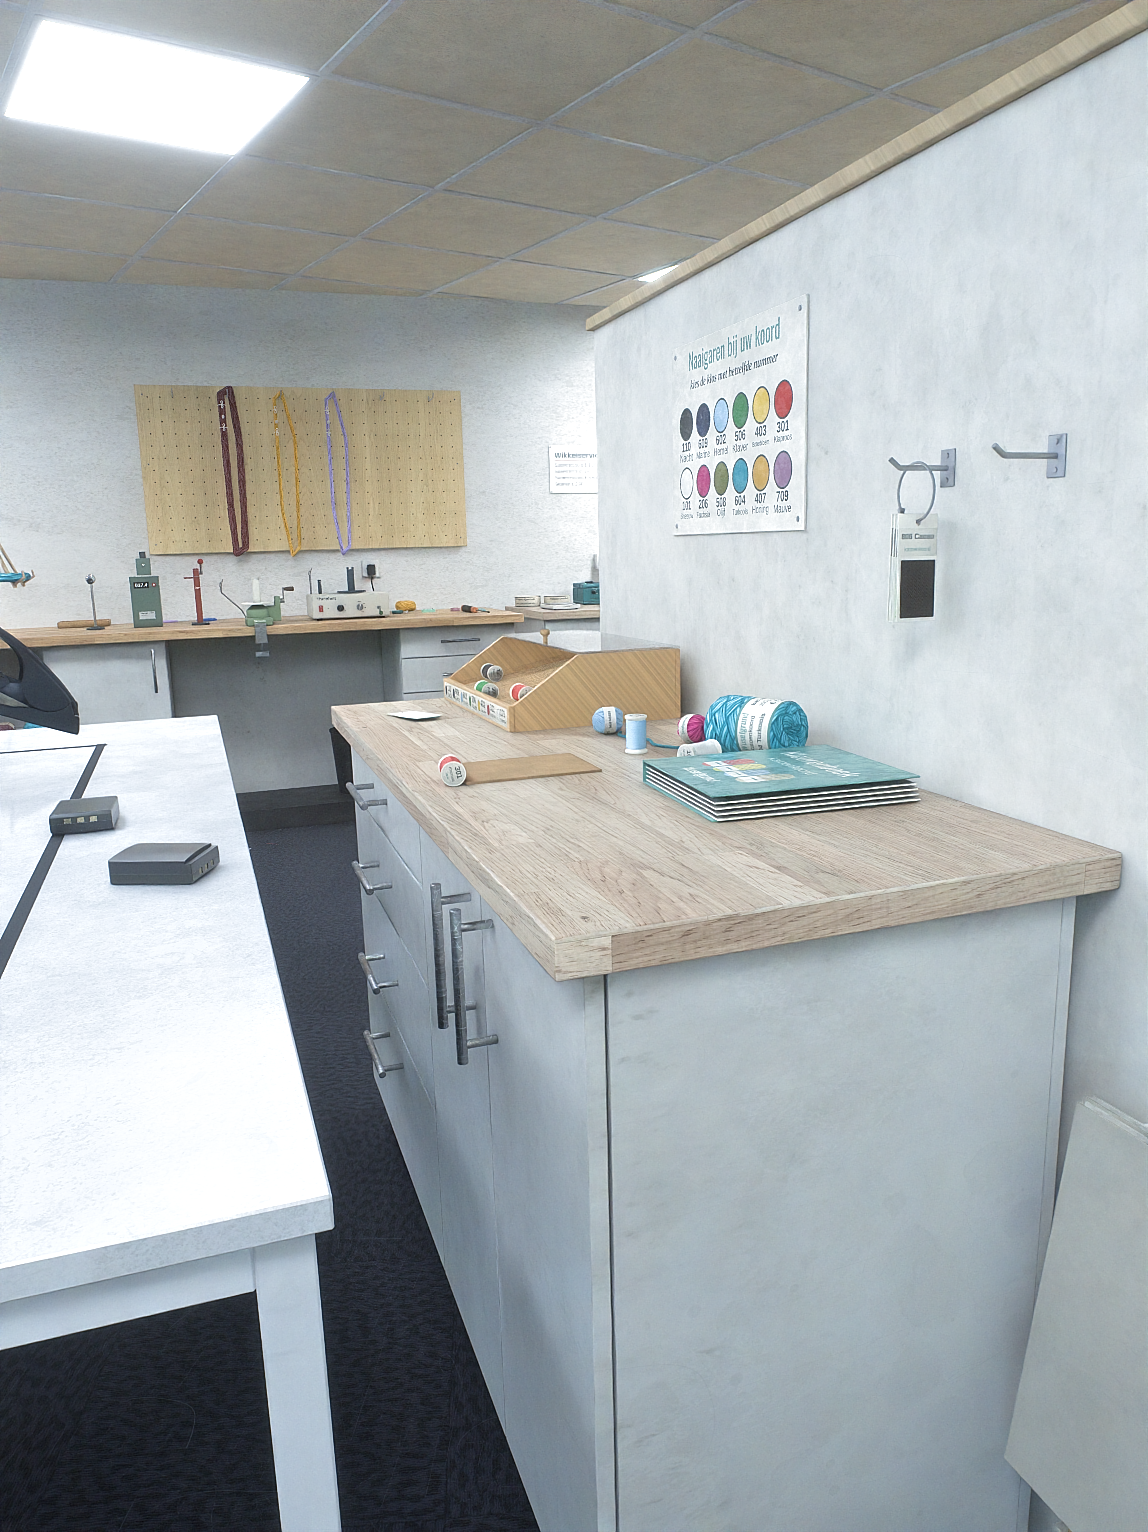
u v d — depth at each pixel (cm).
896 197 120.9
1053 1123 104.5
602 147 307.1
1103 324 95.7
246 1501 131.0
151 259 407.4
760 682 160.7
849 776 119.7
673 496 182.2
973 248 110.2
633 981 85.8
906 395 122.6
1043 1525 117.1
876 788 118.0
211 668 473.2
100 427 450.0
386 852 175.2
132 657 416.9
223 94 261.7
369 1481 133.6
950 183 112.4
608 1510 94.7
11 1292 52.7
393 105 273.8
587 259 428.1
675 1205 91.0
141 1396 148.0
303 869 395.7
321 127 286.7
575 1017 87.2
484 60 249.6
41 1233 54.8
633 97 272.8
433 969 145.0
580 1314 93.6
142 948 94.9
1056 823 106.7
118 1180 59.4
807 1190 95.5
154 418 453.7
